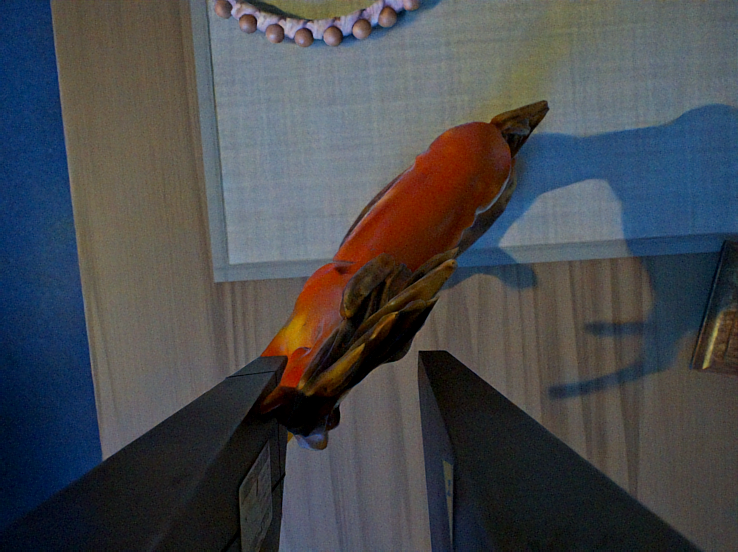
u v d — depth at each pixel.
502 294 0.263
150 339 0.276
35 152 0.807
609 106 0.249
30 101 0.801
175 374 0.277
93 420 0.837
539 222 0.256
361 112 0.257
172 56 0.264
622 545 0.055
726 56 0.244
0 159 0.812
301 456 0.276
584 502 0.064
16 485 0.855
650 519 0.060
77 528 0.061
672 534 0.057
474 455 0.077
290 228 0.264
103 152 0.270
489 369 0.266
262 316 0.271
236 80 0.259
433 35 0.252
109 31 0.264
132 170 0.270
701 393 0.260
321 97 0.257
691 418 0.262
